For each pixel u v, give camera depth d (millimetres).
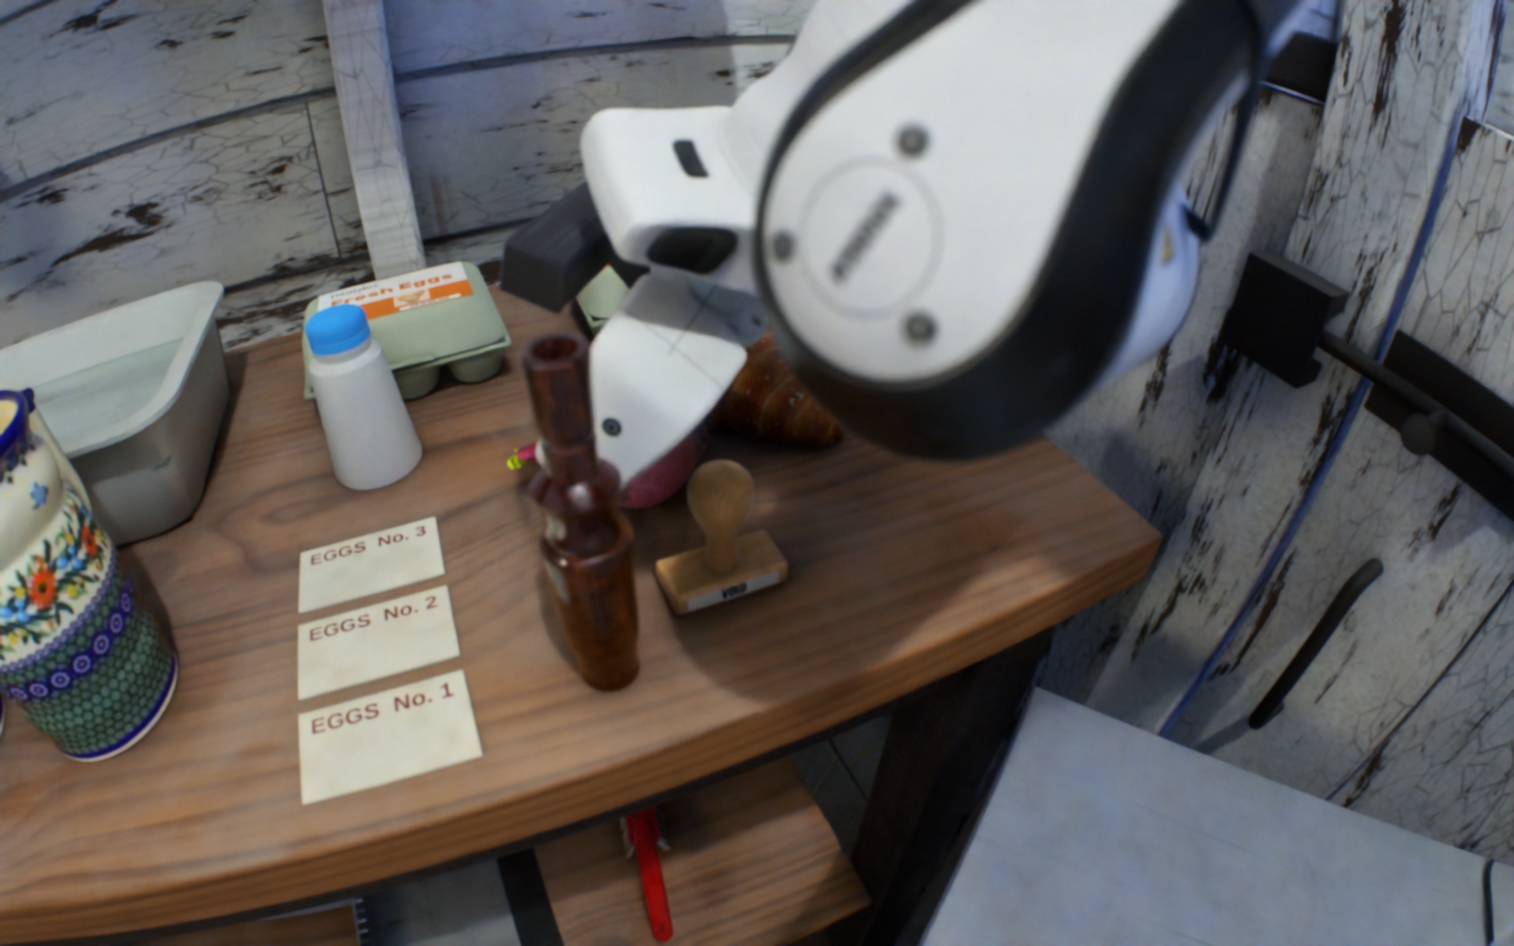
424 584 377
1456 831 342
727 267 272
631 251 249
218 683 315
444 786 284
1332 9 1082
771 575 370
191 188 587
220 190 604
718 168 263
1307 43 366
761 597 375
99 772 263
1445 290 320
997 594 375
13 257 517
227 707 304
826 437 464
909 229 136
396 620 355
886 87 139
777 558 373
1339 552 434
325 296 512
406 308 488
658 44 728
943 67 132
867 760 1217
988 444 160
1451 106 278
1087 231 125
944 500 436
